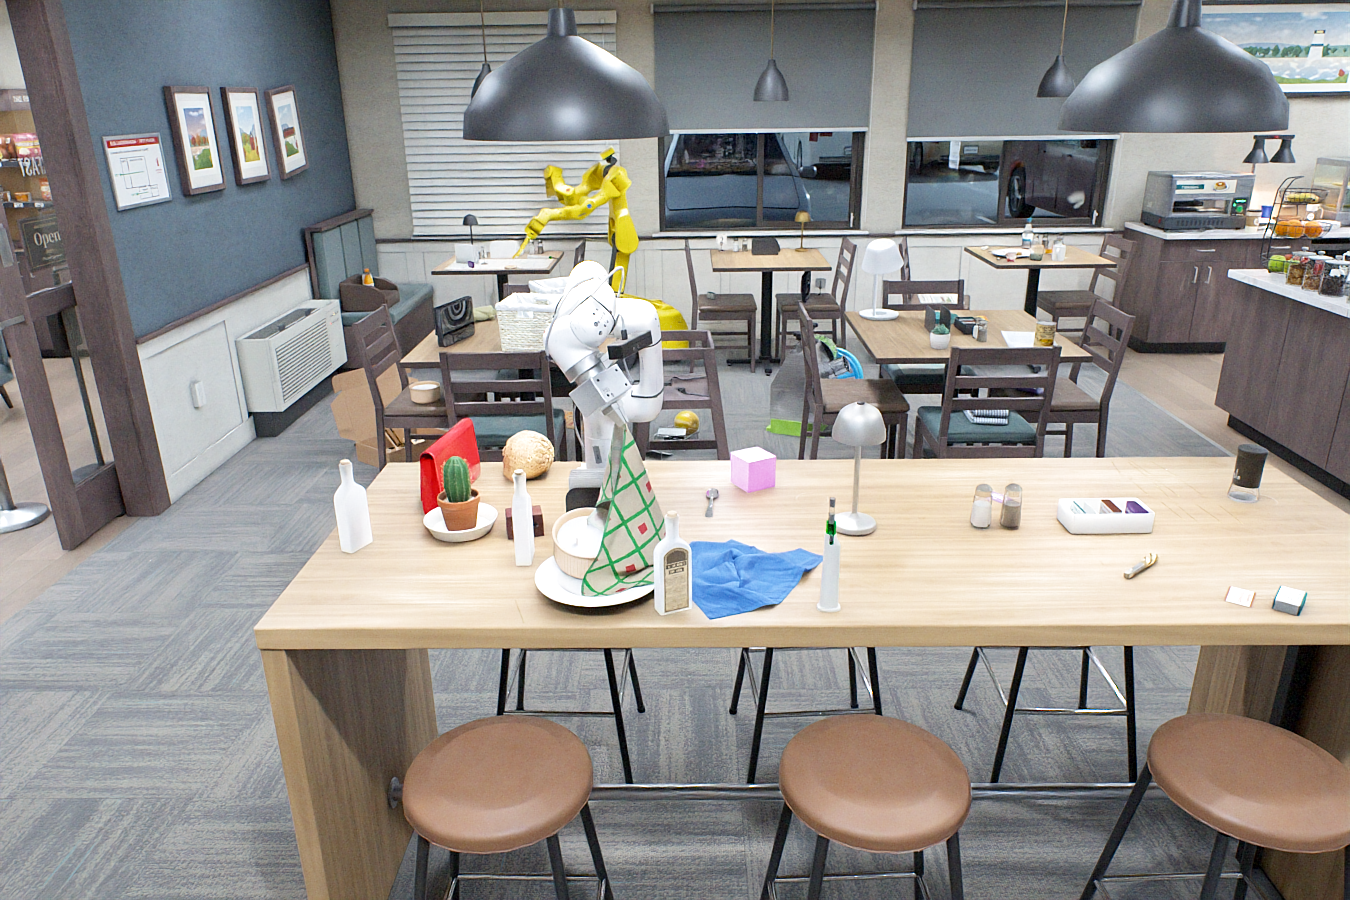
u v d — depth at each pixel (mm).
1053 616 1671
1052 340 4023
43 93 3718
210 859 2387
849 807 1602
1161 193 6578
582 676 3117
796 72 6660
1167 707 2922
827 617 1677
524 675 2884
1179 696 2974
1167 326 6651
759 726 2515
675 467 2360
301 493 4592
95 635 3395
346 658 1990
